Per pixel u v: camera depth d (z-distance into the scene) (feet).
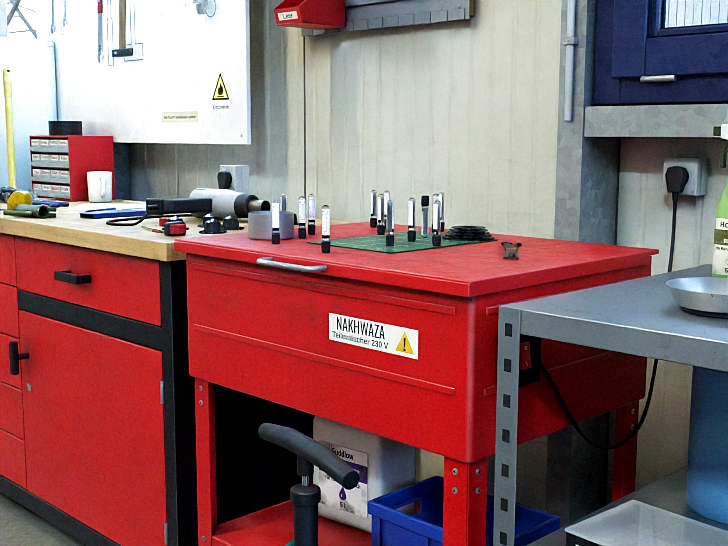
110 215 8.269
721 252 5.018
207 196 8.021
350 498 6.415
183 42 9.340
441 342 4.663
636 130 6.084
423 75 7.898
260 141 9.503
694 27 5.814
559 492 6.772
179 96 9.479
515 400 4.292
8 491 8.862
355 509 6.397
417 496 6.235
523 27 7.150
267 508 6.821
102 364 7.354
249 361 5.790
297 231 6.613
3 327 8.578
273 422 7.357
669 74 5.904
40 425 8.235
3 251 8.422
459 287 4.470
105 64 10.418
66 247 7.583
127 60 10.094
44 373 8.081
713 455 4.910
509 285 4.648
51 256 7.781
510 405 4.315
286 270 5.454
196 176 10.343
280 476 7.466
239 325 5.826
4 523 8.771
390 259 5.167
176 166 10.604
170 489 6.833
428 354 4.732
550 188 7.119
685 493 5.323
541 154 7.146
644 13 5.981
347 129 8.606
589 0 6.249
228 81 8.887
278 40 9.158
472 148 7.608
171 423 6.737
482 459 4.740
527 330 4.217
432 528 5.559
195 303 6.141
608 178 6.638
